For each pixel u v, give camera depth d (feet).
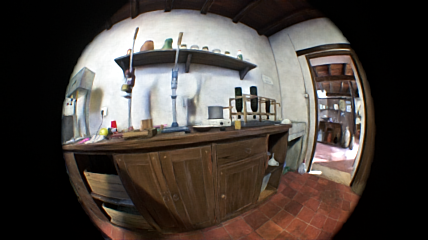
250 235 1.481
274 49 4.613
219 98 3.622
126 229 0.742
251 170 2.136
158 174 1.290
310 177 3.214
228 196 1.958
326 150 5.461
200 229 1.801
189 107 3.212
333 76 4.634
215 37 3.167
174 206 1.426
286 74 4.513
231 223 2.036
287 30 2.913
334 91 9.395
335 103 5.635
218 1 1.779
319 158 4.655
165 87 2.778
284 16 1.774
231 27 3.388
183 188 1.507
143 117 2.587
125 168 1.027
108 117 1.916
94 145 0.646
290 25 2.427
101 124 1.602
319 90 12.529
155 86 2.625
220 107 2.268
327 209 0.940
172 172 1.388
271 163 2.888
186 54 2.368
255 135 2.013
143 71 2.323
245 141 1.913
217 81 3.506
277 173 3.047
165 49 1.897
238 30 3.582
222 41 3.331
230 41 3.491
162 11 1.631
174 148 1.376
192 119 3.303
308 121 3.796
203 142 1.559
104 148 0.774
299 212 1.668
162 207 1.341
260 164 2.215
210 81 3.394
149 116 2.676
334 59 1.455
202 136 1.456
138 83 2.330
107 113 1.873
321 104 7.589
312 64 3.343
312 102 3.406
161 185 1.315
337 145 5.127
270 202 2.645
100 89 1.498
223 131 1.640
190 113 3.251
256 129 1.897
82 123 1.037
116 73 1.780
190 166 1.530
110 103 1.894
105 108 1.725
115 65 1.646
